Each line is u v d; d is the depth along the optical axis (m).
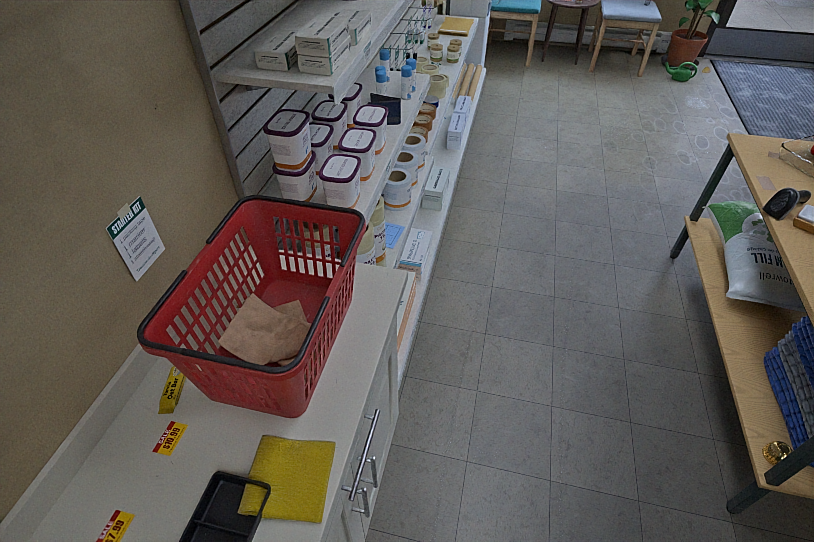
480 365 2.097
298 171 1.275
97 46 0.796
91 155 0.819
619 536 1.617
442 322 2.266
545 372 2.071
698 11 4.031
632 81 4.122
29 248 0.736
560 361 2.111
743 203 2.168
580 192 2.992
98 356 0.909
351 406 0.976
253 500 0.825
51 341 0.802
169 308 0.876
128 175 0.908
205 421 0.954
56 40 0.724
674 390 2.008
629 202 2.919
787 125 3.567
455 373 2.068
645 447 1.835
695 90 3.997
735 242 2.047
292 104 1.495
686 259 2.566
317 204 1.061
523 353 2.141
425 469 1.777
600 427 1.893
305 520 0.818
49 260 0.773
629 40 4.238
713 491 1.720
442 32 3.335
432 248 2.336
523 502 1.695
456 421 1.912
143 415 0.963
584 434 1.872
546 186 3.038
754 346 1.850
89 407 0.905
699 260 2.187
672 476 1.758
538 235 2.705
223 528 0.791
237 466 0.890
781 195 1.650
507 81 4.126
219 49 1.088
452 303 2.349
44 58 0.710
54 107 0.739
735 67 4.307
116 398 0.951
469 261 2.558
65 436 0.863
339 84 1.068
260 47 1.086
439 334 2.216
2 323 0.714
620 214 2.837
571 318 2.282
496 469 1.777
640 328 2.239
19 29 0.668
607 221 2.792
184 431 0.938
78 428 0.875
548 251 2.612
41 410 0.805
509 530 1.631
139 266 0.970
